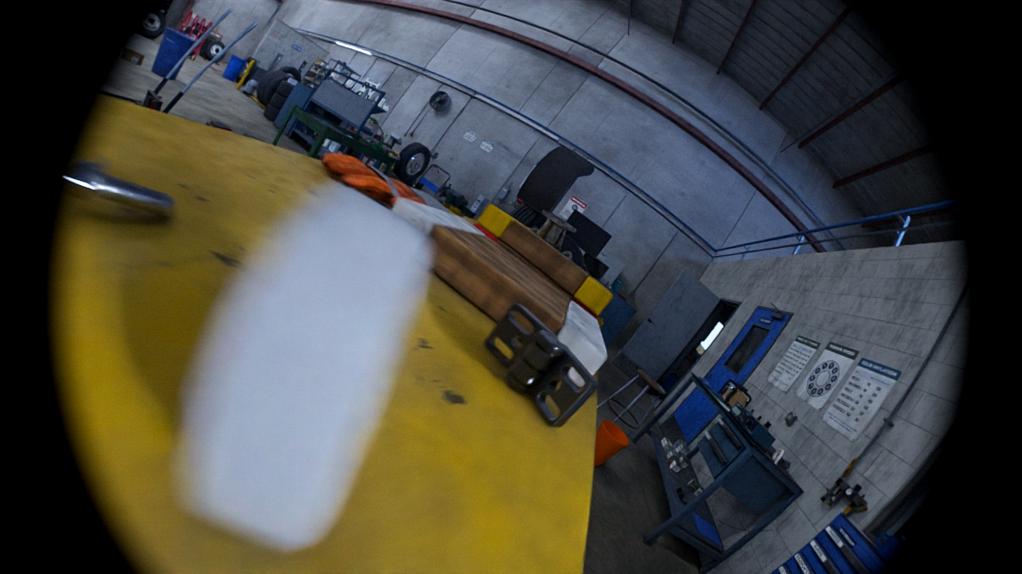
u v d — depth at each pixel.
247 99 5.330
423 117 8.378
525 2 7.237
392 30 8.490
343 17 9.082
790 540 1.089
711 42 5.370
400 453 0.106
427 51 8.203
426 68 8.255
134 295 0.062
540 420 0.193
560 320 0.284
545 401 0.221
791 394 1.992
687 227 6.779
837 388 1.498
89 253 0.052
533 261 0.512
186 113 2.292
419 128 8.451
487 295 0.294
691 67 6.291
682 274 5.068
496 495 0.116
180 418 0.054
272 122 4.876
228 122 3.101
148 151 0.113
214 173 0.161
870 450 0.960
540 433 0.179
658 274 7.154
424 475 0.104
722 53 5.449
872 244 5.185
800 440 1.583
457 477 0.112
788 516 1.234
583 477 0.163
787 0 2.797
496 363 0.225
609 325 3.448
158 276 0.076
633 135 6.984
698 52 6.110
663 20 5.868
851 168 4.556
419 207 0.313
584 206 7.478
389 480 0.092
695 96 6.395
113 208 0.071
